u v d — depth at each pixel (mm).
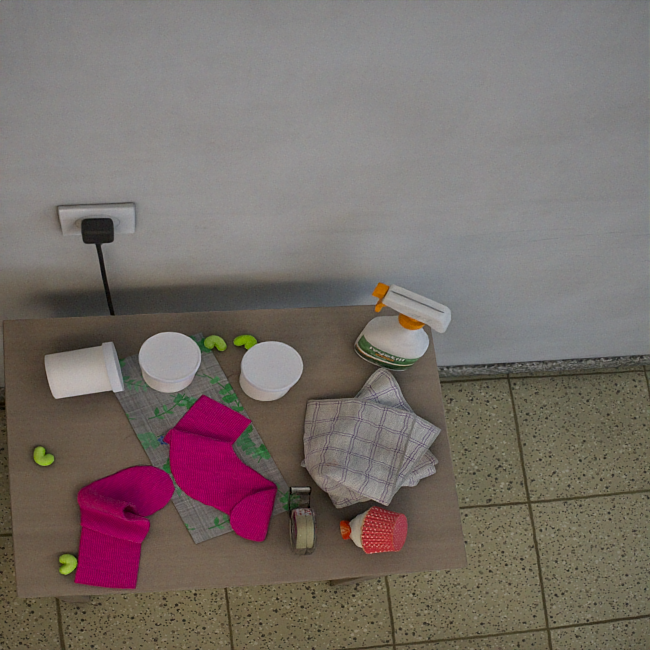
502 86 1059
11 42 899
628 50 1001
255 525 1386
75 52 927
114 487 1390
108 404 1432
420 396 1493
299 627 2069
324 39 946
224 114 1071
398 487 1406
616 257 1623
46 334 1455
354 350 1504
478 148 1200
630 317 1978
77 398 1429
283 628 2064
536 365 2262
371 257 1531
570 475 2251
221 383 1460
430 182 1285
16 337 1448
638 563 2201
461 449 2241
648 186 1349
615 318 1975
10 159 1123
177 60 959
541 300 1817
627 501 2246
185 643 2030
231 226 1370
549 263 1625
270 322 1503
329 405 1458
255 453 1432
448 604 2122
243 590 2081
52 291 1556
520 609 2136
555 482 2241
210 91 1022
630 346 2207
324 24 921
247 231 1392
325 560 1396
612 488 2253
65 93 998
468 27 943
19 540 1353
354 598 2103
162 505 1390
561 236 1510
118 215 1281
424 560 1412
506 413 2282
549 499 2227
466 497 2206
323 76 1012
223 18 897
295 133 1127
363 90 1046
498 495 2216
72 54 930
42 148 1106
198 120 1079
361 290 1678
